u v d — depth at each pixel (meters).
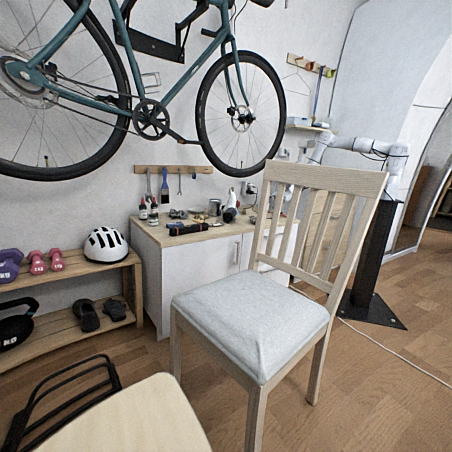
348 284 2.088
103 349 1.282
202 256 1.295
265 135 1.962
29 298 1.196
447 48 1.866
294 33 1.850
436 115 2.167
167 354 1.280
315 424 1.020
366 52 2.031
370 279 1.697
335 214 2.021
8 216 1.208
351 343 1.440
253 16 1.632
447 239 3.461
